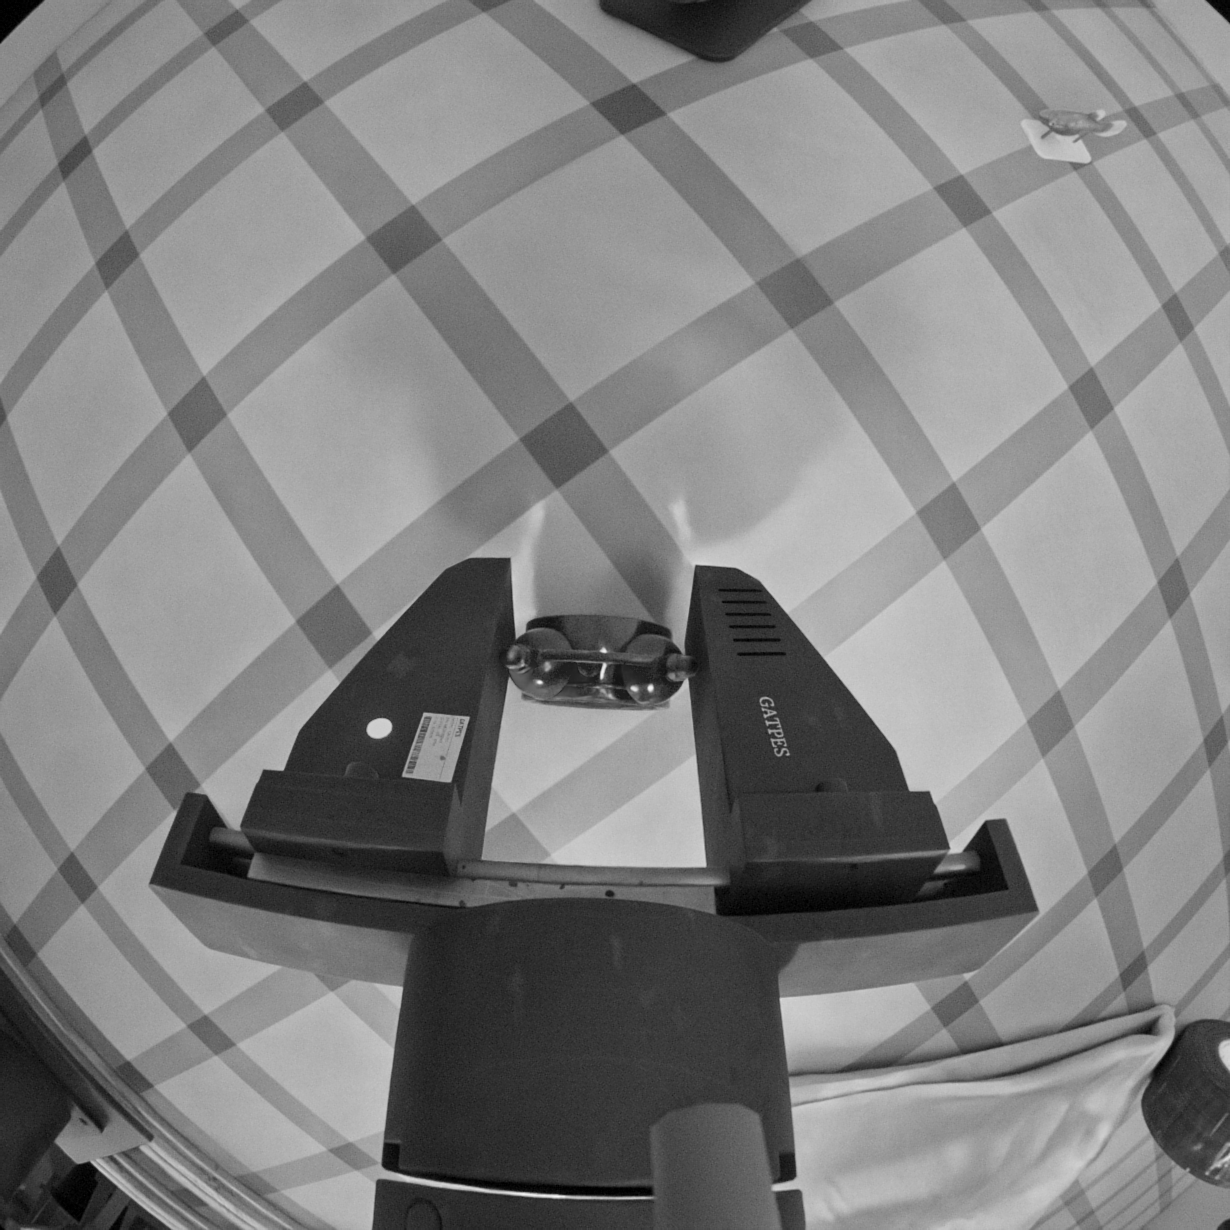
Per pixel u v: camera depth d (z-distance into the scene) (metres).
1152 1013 0.230
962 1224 0.247
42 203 0.155
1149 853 0.223
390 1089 0.070
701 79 0.172
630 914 0.077
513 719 0.197
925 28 0.170
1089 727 0.211
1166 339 0.194
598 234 0.179
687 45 0.166
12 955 0.194
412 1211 0.050
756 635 0.143
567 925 0.075
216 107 0.159
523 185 0.176
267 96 0.161
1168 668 0.211
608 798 0.202
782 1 0.163
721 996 0.073
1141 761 0.216
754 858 0.094
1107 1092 0.229
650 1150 0.055
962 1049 0.229
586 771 0.200
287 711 0.192
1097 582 0.204
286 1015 0.207
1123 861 0.222
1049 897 0.220
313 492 0.184
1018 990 0.226
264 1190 0.222
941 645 0.202
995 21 0.169
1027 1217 0.246
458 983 0.072
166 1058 0.208
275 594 0.187
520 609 0.193
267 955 0.100
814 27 0.170
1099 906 0.224
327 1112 0.214
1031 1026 0.231
